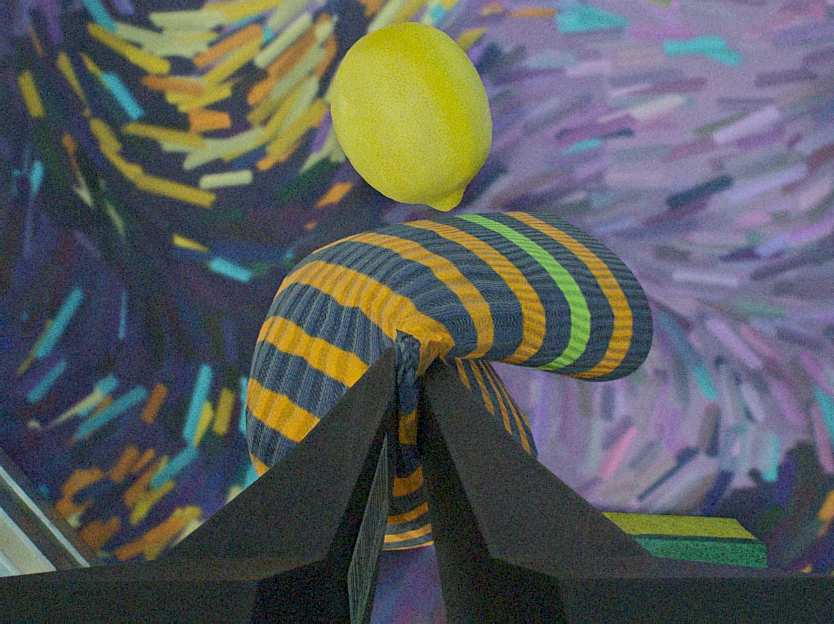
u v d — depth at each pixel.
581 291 0.153
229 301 0.318
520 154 0.312
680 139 0.310
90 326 0.320
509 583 0.065
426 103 0.254
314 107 0.313
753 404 0.315
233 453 0.322
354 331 0.136
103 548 0.325
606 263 0.168
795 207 0.311
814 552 0.318
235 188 0.316
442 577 0.105
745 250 0.312
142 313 0.320
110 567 0.062
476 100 0.265
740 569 0.058
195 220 0.317
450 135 0.260
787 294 0.313
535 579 0.057
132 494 0.324
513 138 0.312
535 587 0.057
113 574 0.055
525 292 0.140
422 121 0.255
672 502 0.318
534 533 0.075
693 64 0.309
